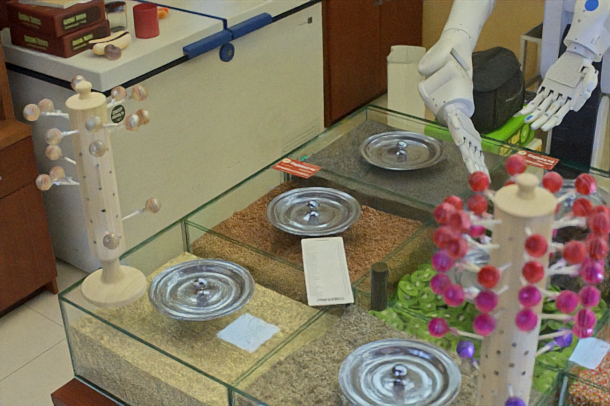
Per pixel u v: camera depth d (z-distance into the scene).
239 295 1.643
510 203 1.052
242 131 3.379
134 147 2.956
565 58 1.718
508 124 3.150
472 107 1.897
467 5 2.095
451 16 2.092
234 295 1.647
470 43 2.042
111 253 1.588
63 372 2.850
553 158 2.043
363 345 1.499
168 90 3.007
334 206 1.906
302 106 3.637
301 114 3.649
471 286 1.648
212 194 3.348
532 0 4.190
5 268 2.969
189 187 3.234
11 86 3.066
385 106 4.502
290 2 3.375
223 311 1.590
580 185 1.090
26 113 1.441
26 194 2.955
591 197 1.908
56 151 1.554
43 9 2.837
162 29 3.052
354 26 4.111
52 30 2.805
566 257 0.996
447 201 1.119
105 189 1.529
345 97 4.220
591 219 1.017
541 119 1.695
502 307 1.112
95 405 1.677
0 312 3.093
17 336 3.011
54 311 3.129
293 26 3.442
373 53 4.303
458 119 1.840
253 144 3.457
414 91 3.951
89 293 1.622
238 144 3.382
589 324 1.075
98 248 1.581
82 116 1.455
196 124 3.165
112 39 2.873
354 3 4.058
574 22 1.698
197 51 3.006
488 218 1.145
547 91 1.727
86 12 2.861
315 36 3.572
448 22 2.081
